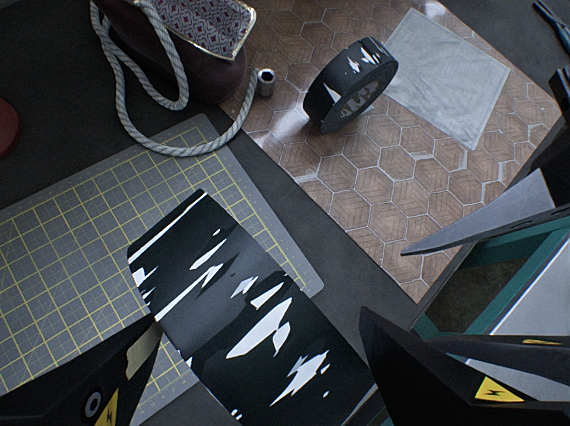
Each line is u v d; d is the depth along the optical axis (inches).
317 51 20.52
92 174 15.81
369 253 16.73
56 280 14.09
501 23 24.29
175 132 17.18
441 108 20.49
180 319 3.86
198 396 13.62
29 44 17.72
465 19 23.78
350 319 15.58
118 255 14.81
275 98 18.90
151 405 13.15
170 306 3.96
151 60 16.43
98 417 3.09
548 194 4.43
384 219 17.47
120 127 16.96
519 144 20.61
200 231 4.48
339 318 15.52
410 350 3.46
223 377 3.67
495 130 20.67
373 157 18.61
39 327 13.42
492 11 24.59
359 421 34.05
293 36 20.62
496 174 19.57
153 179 16.19
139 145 16.65
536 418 2.01
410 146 19.25
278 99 18.91
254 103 18.58
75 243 14.69
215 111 18.10
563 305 16.56
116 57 18.27
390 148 18.99
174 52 13.64
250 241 4.18
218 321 3.82
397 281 16.48
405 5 23.17
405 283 16.51
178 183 16.32
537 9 25.42
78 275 14.29
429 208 18.10
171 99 17.93
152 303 4.03
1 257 14.04
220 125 17.87
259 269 4.02
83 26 18.61
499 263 56.72
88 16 18.89
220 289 3.96
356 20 21.92
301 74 19.74
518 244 23.13
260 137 17.93
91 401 2.97
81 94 17.22
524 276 18.09
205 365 3.68
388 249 16.96
